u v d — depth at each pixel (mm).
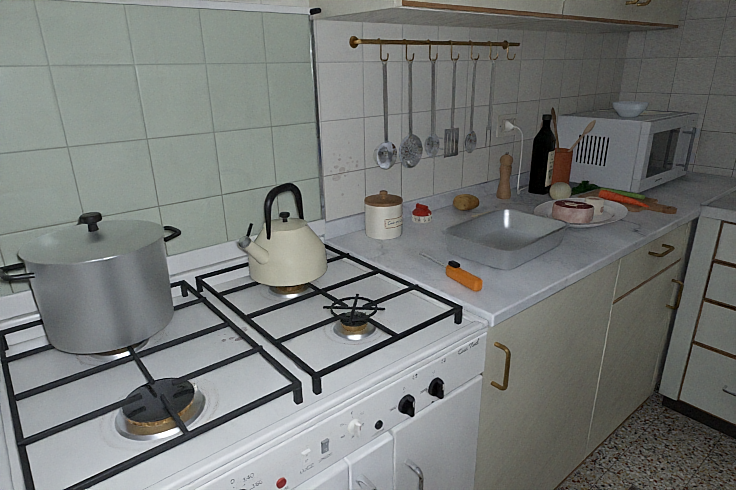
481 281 1059
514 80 1796
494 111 1768
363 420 803
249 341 865
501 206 1696
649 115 1887
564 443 1447
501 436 1168
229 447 658
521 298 1034
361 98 1374
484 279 1128
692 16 2048
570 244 1334
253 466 676
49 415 745
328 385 804
